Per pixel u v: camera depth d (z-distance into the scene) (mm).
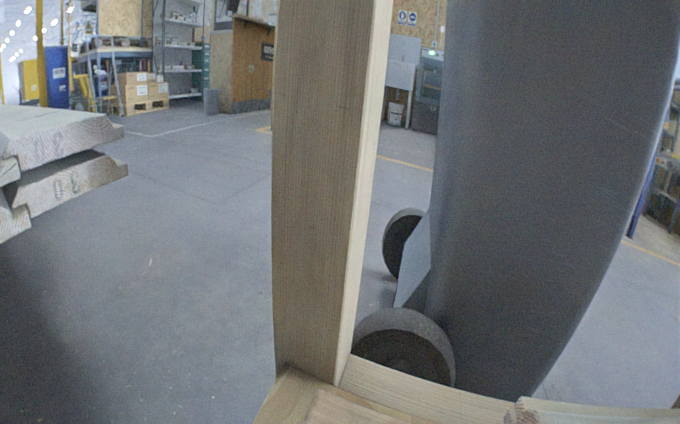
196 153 1653
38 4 432
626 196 240
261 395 446
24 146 113
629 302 791
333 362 217
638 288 895
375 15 136
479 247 340
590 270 288
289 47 155
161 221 881
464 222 340
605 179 248
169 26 3628
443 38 4078
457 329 394
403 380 257
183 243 796
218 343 521
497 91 273
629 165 228
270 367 501
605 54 206
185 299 601
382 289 768
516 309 349
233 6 2992
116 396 351
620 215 250
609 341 605
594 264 284
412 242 632
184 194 1102
